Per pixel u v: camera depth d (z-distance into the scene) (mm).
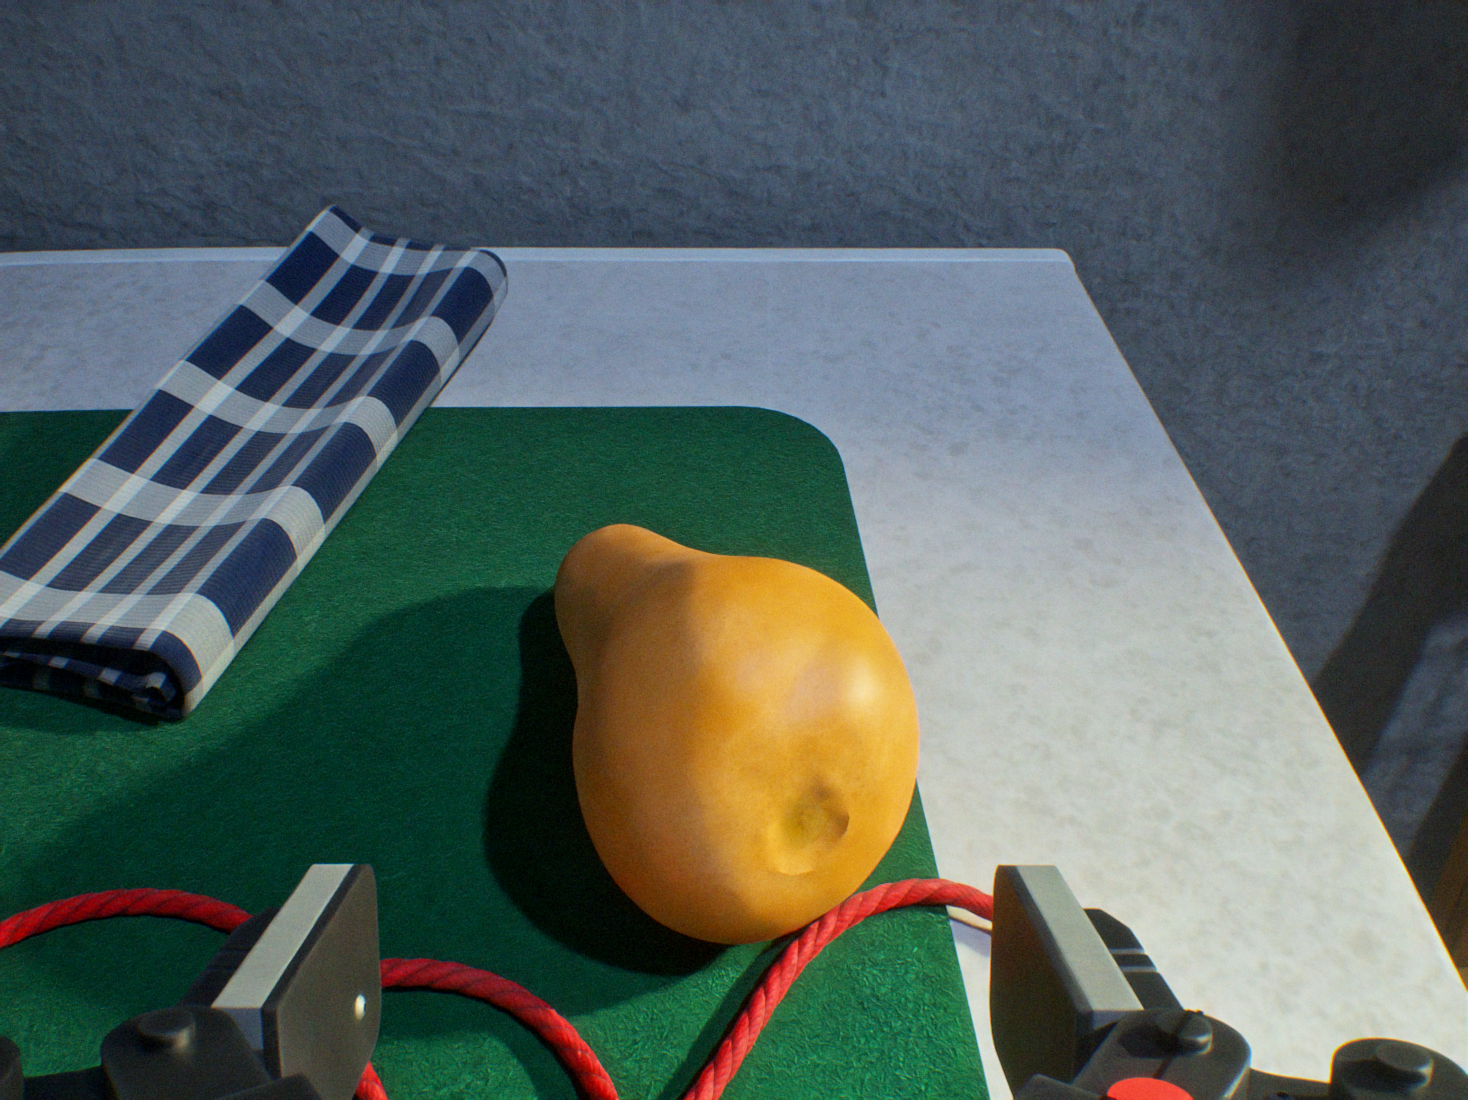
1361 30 495
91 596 310
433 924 265
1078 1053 126
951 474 396
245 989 130
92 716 305
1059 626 345
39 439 387
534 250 495
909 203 526
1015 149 516
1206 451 605
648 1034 248
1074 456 405
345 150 500
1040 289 486
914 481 392
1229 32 494
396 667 320
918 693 325
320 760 297
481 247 496
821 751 229
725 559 253
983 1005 260
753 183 518
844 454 402
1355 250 549
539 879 274
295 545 333
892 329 460
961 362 445
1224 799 302
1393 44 498
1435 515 634
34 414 397
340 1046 148
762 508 373
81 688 306
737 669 227
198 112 488
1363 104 512
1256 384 585
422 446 390
